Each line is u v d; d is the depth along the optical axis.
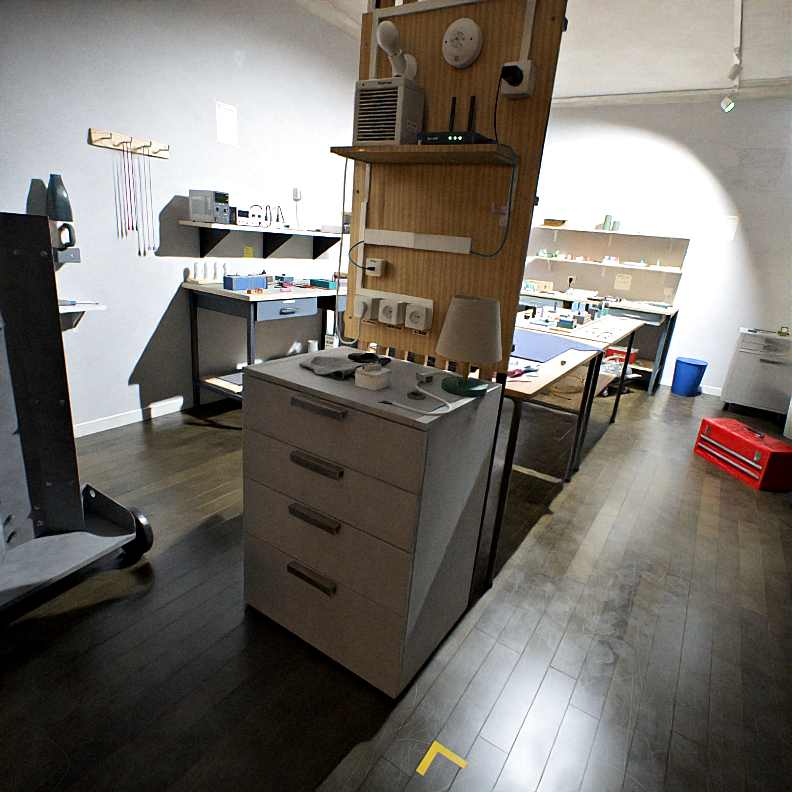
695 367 4.488
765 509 2.578
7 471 1.518
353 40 3.660
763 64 3.627
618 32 3.328
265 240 3.403
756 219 4.303
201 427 2.934
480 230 1.380
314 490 1.313
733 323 4.548
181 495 2.204
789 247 4.223
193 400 3.194
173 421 2.982
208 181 2.956
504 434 3.266
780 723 1.367
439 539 1.307
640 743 1.274
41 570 1.499
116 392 2.791
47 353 1.503
